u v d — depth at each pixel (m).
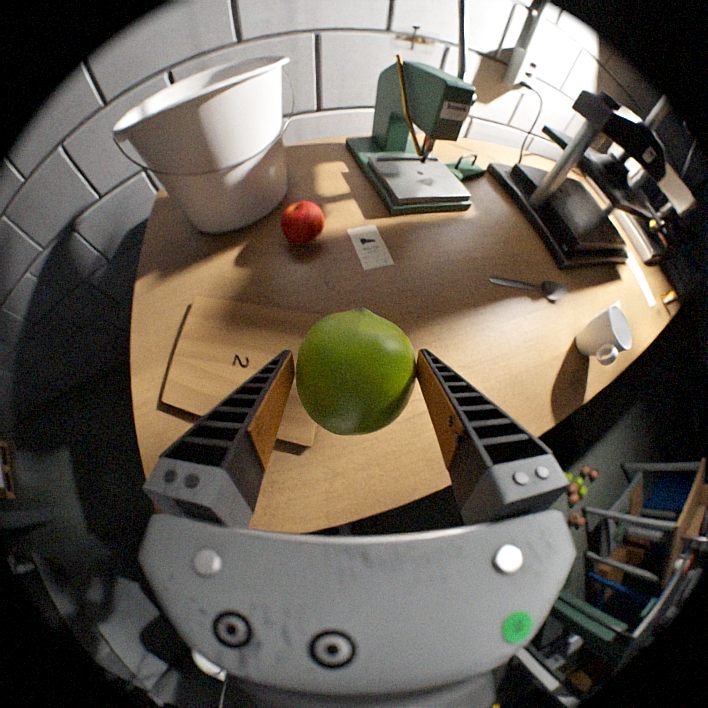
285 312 0.325
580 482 1.023
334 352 0.109
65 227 0.305
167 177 0.221
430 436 0.307
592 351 0.317
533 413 0.320
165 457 0.057
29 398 0.765
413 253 0.375
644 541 0.736
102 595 0.299
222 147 0.210
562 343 0.355
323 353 0.111
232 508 0.056
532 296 0.373
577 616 0.474
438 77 0.175
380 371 0.109
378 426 0.124
